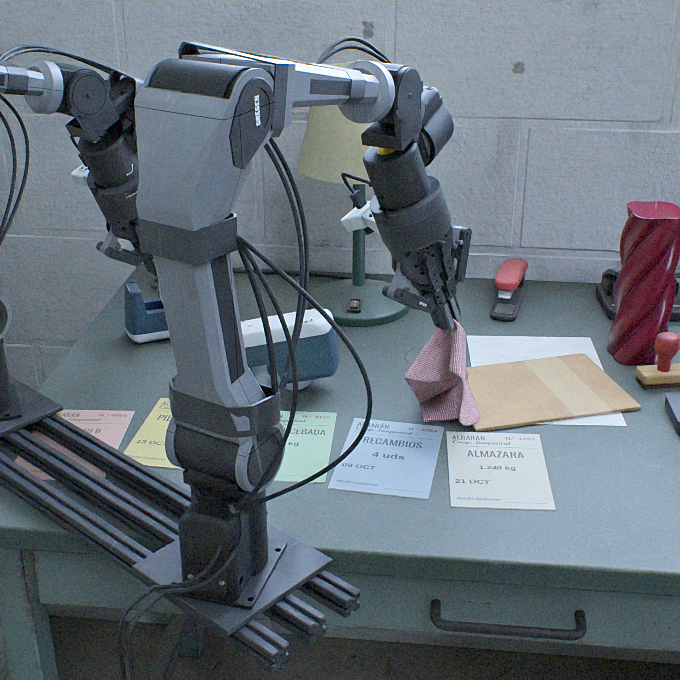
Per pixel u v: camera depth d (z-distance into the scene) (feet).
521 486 3.501
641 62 4.738
